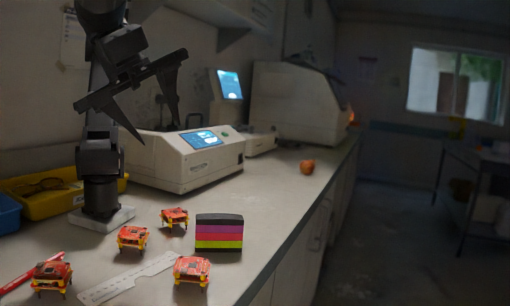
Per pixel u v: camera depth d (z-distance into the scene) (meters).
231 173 0.905
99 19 0.301
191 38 1.221
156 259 0.403
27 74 0.626
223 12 1.086
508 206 2.109
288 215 0.613
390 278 1.884
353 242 2.434
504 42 3.443
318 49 3.462
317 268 1.386
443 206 3.472
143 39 0.297
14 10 0.555
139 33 0.291
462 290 1.689
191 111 1.319
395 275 1.920
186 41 1.194
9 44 0.566
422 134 4.204
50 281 0.277
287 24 2.307
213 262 0.415
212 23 1.283
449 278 1.847
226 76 1.280
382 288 1.769
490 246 2.325
